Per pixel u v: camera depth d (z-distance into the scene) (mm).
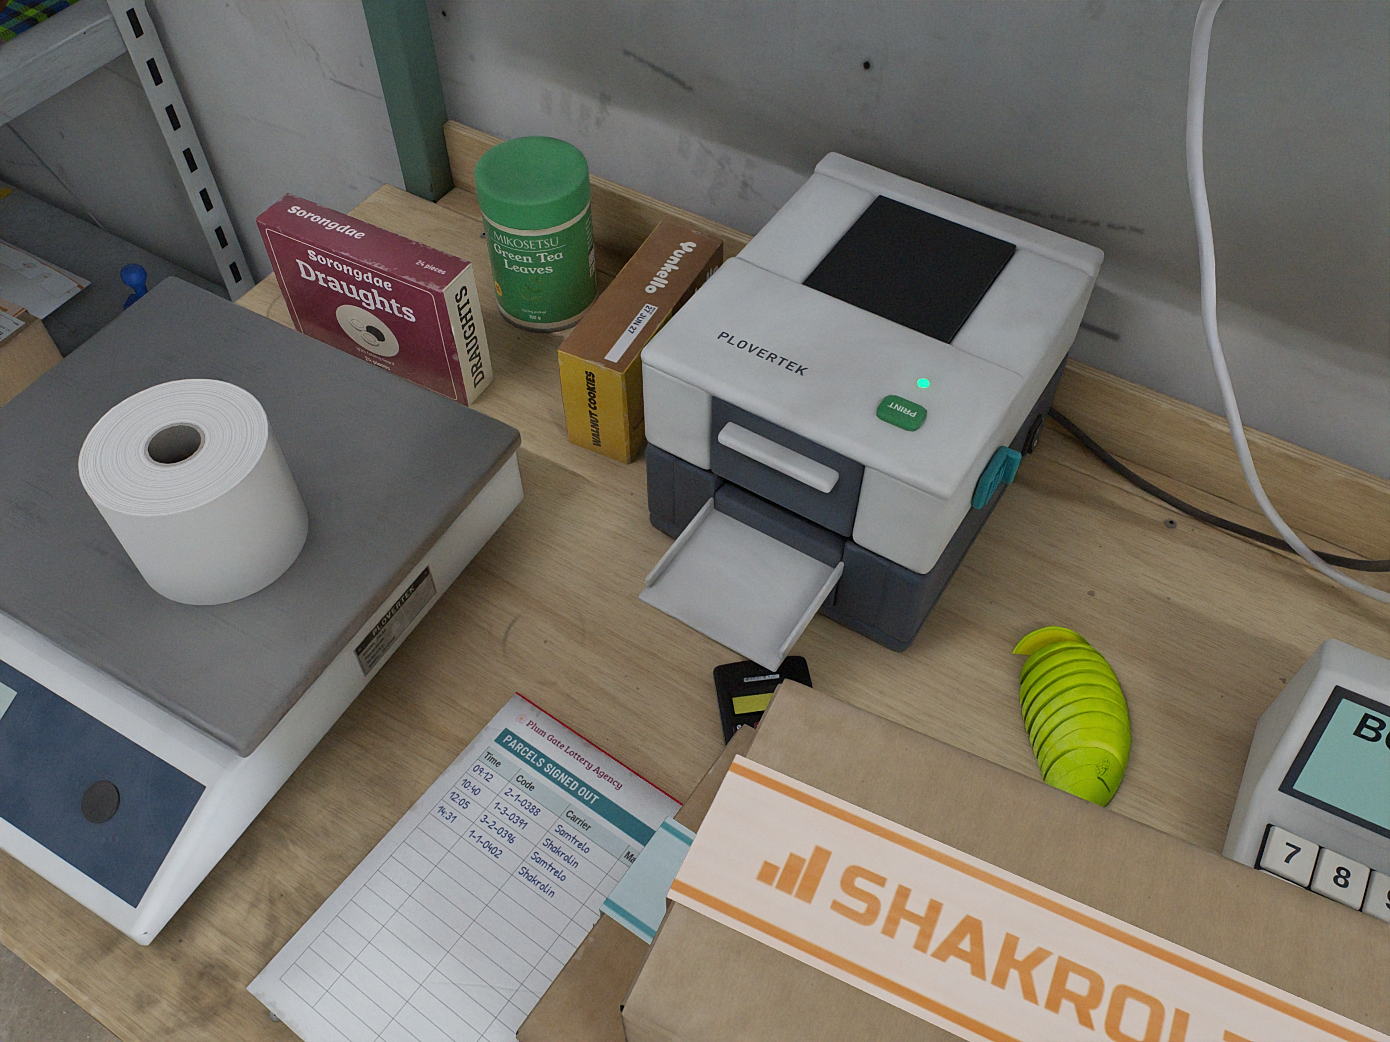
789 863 304
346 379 739
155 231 1421
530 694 692
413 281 755
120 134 1300
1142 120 659
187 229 1372
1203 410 752
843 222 706
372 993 583
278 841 636
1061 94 674
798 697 336
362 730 677
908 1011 281
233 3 1028
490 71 914
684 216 875
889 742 327
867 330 642
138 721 613
